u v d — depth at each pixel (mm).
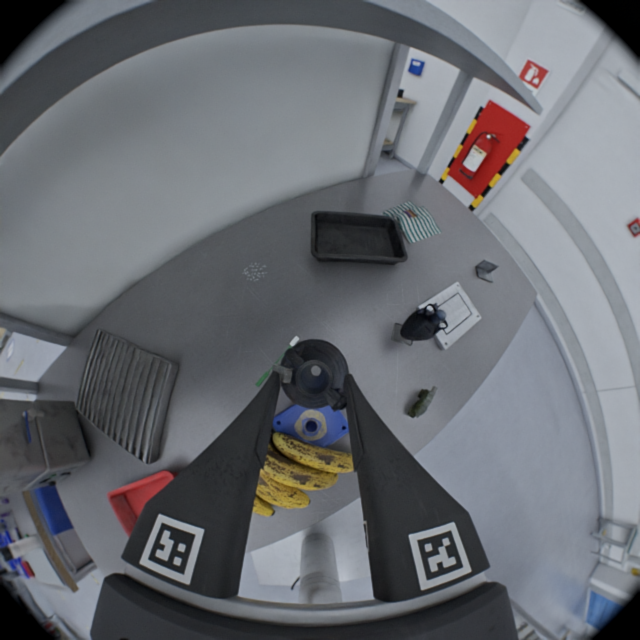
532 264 1427
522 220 1313
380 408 360
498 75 94
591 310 950
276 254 455
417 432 346
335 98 307
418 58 901
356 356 390
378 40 174
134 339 365
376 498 53
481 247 529
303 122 342
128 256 361
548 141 642
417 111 1457
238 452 66
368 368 384
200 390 347
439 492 51
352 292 434
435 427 350
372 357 391
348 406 106
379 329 411
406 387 375
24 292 161
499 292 475
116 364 317
